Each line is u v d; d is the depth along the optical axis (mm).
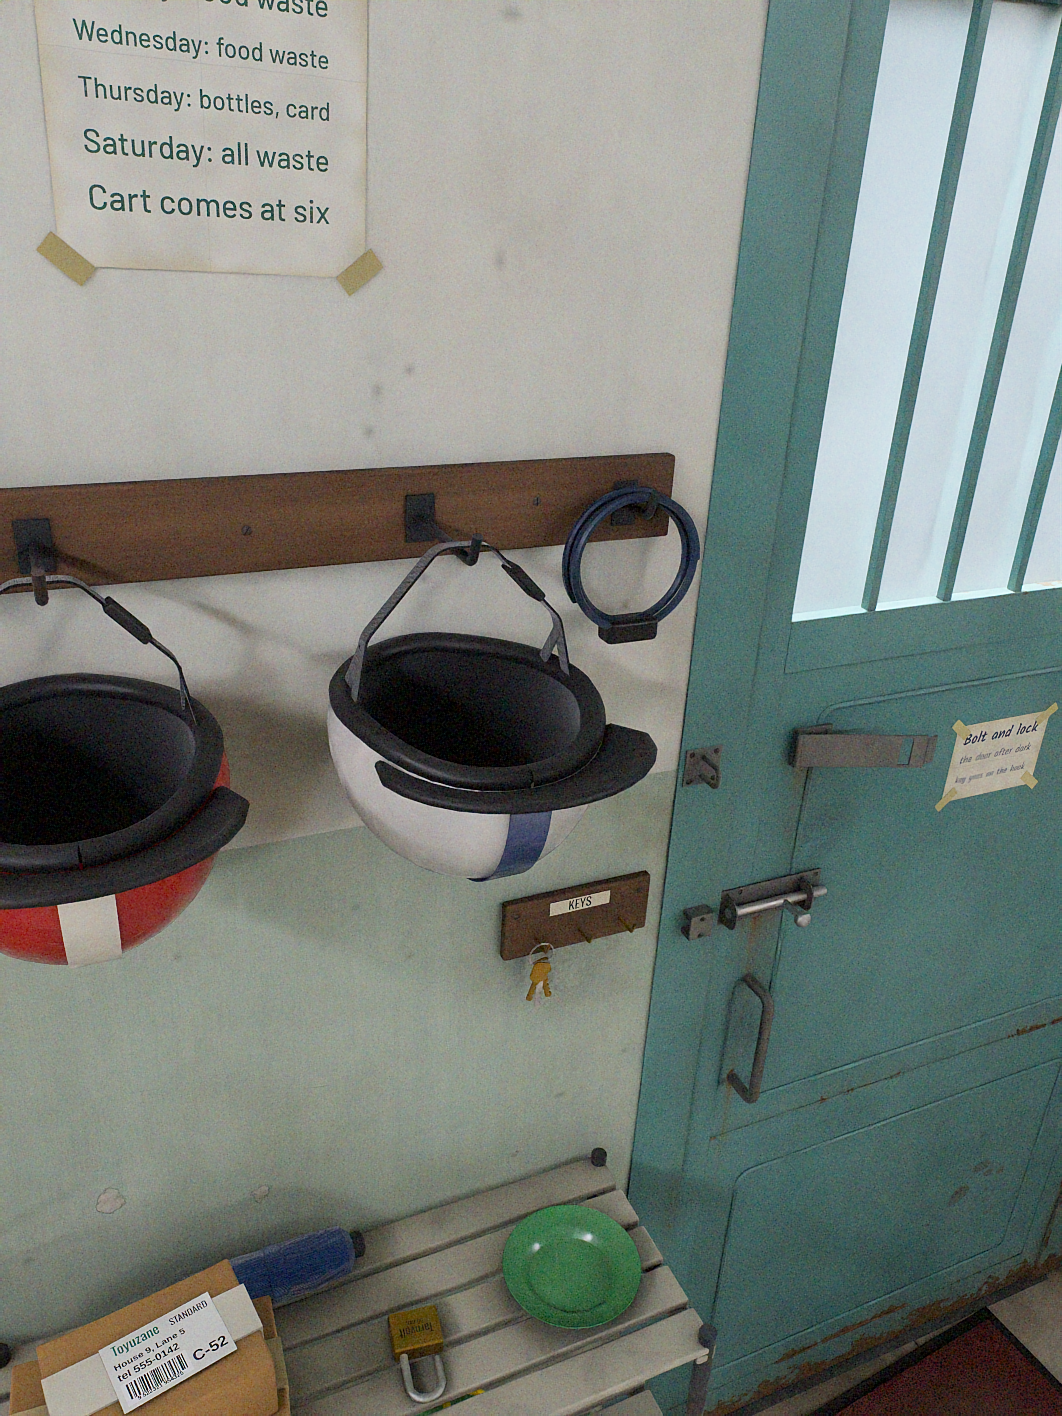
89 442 800
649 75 857
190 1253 1165
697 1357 1137
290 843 1009
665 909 1242
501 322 890
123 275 765
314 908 1049
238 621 902
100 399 792
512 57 811
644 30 842
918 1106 1651
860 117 947
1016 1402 1833
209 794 727
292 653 933
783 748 1225
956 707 1316
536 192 858
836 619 1175
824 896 1360
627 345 943
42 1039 987
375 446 889
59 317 760
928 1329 1952
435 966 1141
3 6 679
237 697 929
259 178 774
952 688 1294
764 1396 1827
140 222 755
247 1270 1135
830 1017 1468
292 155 777
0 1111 999
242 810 687
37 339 760
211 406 825
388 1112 1199
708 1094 1424
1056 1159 1903
